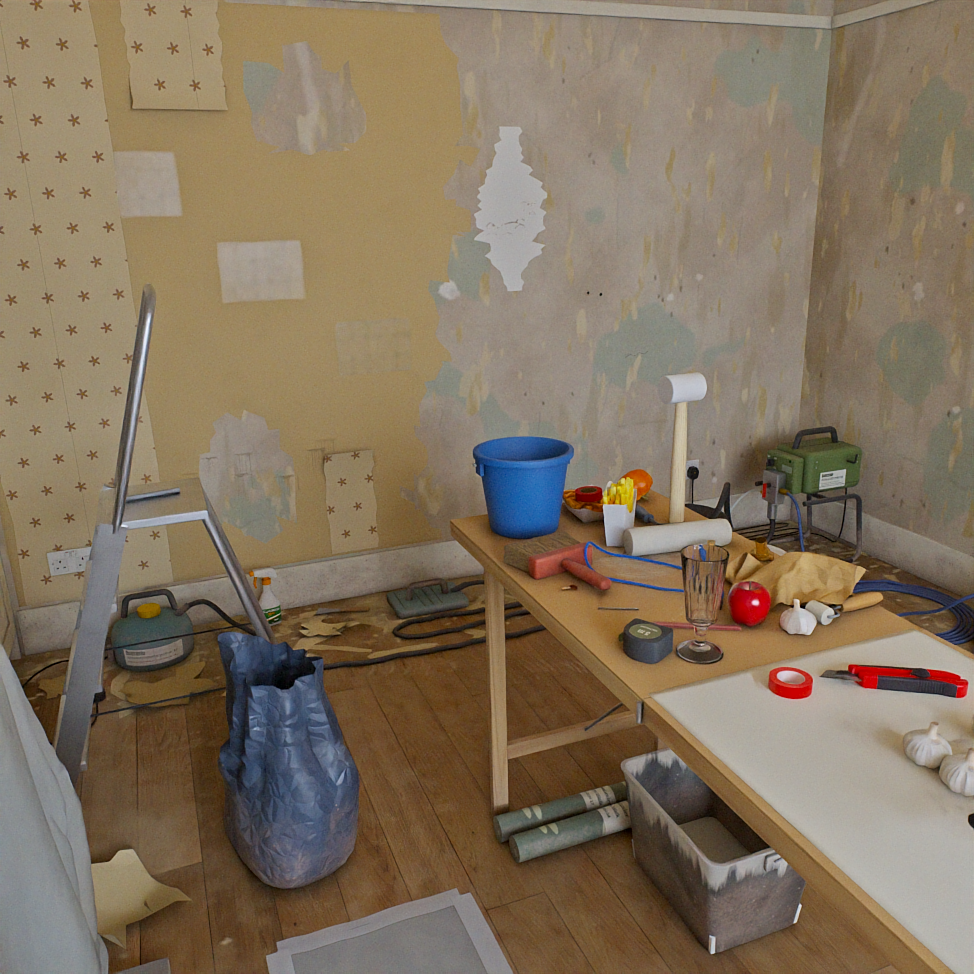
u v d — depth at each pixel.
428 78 3.049
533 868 2.015
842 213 3.653
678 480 2.009
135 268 2.875
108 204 2.795
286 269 3.050
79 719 2.076
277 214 2.990
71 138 2.709
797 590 1.612
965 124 3.070
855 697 1.306
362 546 3.441
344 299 3.152
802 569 1.613
